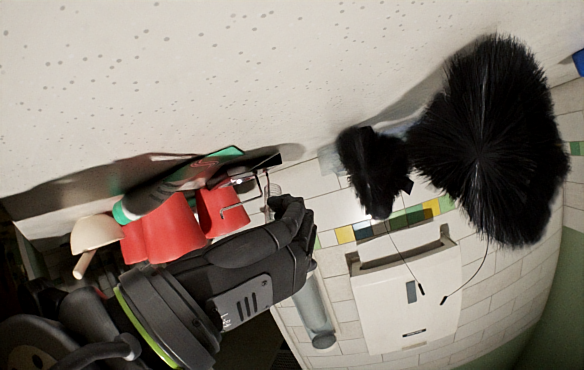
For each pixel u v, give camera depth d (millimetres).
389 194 179
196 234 273
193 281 78
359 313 411
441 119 98
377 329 399
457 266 340
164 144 93
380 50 66
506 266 373
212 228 338
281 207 162
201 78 54
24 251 390
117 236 196
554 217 287
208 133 106
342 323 544
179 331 53
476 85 65
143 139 76
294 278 117
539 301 290
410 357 485
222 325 82
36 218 71
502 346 350
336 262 531
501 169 67
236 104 84
